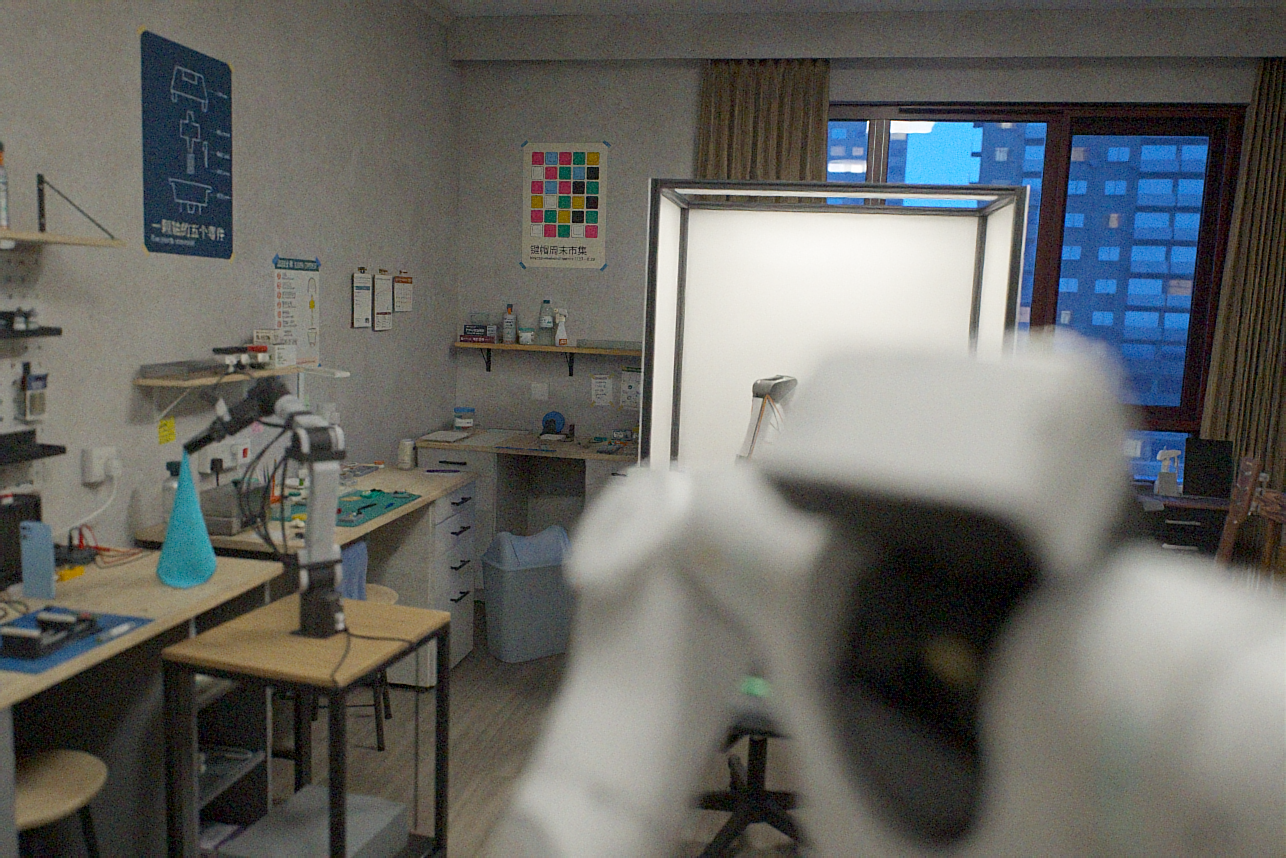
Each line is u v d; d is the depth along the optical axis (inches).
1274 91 166.78
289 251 138.39
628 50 180.94
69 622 72.89
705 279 152.05
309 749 110.47
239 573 92.76
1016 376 13.53
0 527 85.08
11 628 70.48
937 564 16.12
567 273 195.55
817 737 17.95
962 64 177.57
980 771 14.57
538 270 196.57
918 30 171.37
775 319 151.01
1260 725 10.65
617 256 193.30
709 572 21.33
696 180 122.46
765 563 18.97
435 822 93.46
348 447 158.94
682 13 178.32
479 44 185.91
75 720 88.50
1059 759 12.55
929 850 15.93
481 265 198.63
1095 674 12.32
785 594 18.26
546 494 201.82
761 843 106.40
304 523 116.45
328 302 149.84
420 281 182.12
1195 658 11.51
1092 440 13.07
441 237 190.34
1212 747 10.94
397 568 140.45
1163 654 11.81
